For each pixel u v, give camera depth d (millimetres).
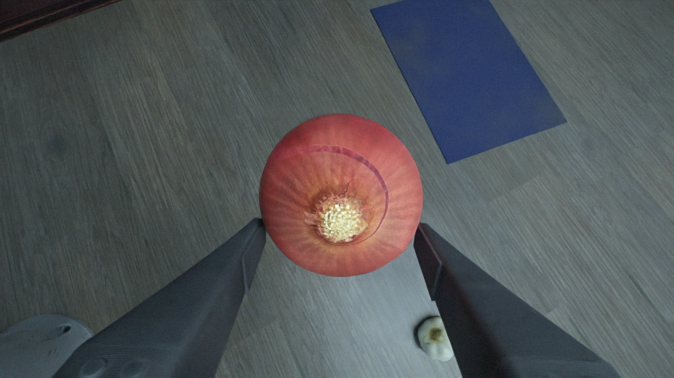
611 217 431
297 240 97
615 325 389
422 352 372
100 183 420
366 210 86
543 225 424
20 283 379
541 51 511
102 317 371
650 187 446
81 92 459
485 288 86
